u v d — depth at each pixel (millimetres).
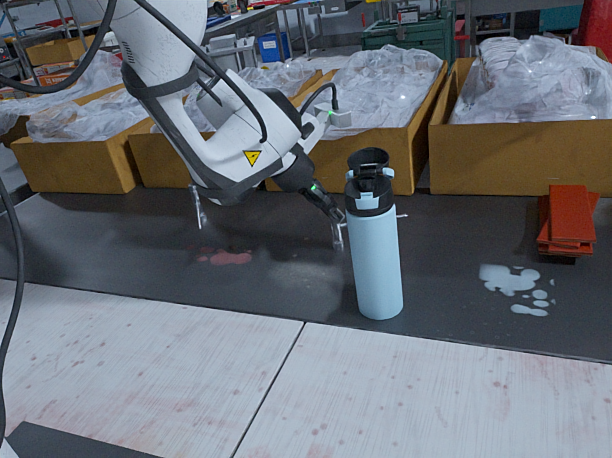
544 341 694
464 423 602
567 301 755
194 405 697
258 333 807
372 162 776
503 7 3980
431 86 1287
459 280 841
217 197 685
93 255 1135
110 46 5384
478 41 6200
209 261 1028
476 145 1025
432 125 1040
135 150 1380
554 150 976
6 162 1910
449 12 3802
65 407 735
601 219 928
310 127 822
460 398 635
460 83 1525
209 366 760
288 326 810
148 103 572
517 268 843
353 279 893
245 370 740
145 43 525
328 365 721
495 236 937
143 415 696
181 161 1341
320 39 7476
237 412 674
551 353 674
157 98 572
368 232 708
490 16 6140
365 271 747
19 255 510
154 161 1376
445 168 1075
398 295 779
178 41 535
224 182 674
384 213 701
